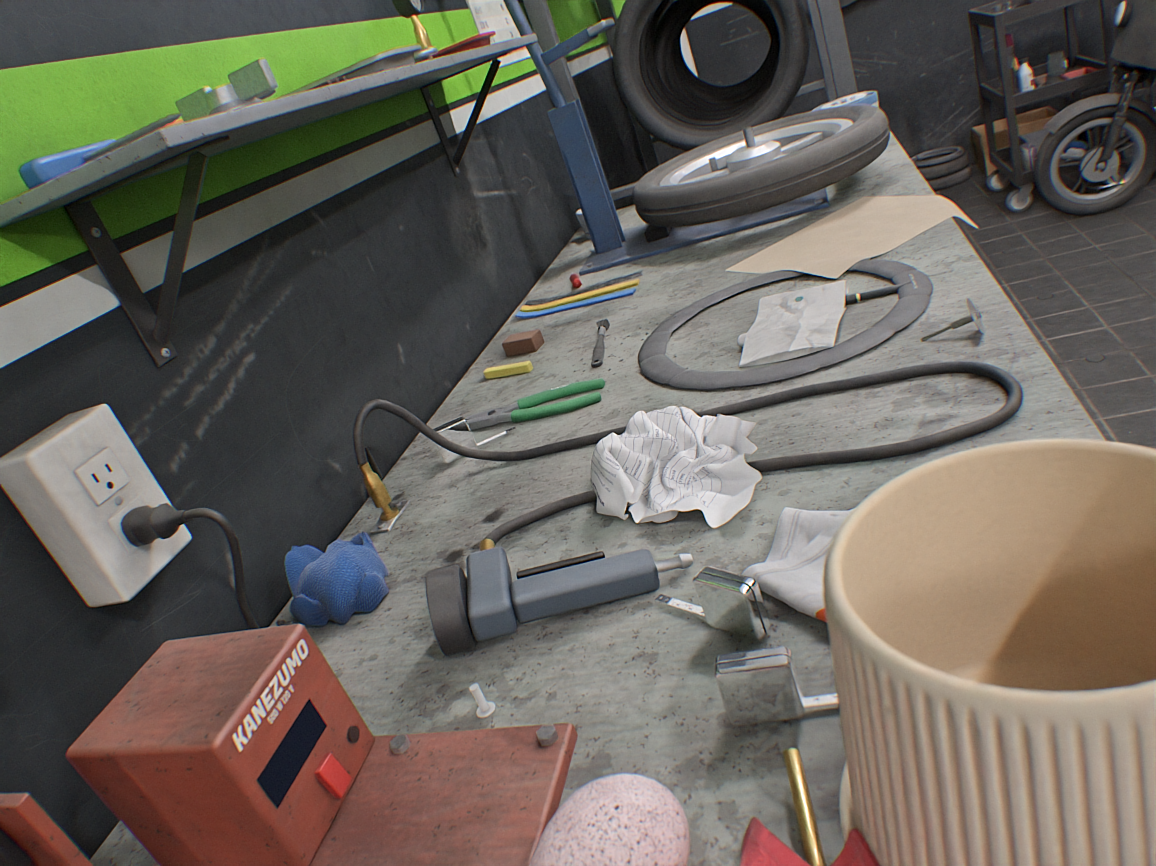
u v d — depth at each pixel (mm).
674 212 1238
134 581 541
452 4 1363
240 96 605
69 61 618
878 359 740
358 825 441
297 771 429
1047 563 329
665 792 351
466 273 1209
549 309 1252
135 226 650
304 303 836
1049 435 552
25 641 503
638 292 1187
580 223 1623
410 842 418
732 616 479
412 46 812
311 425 809
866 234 1060
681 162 1463
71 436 519
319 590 654
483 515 739
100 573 526
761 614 472
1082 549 317
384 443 922
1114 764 205
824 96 4201
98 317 601
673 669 481
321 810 440
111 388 600
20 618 503
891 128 4202
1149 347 2152
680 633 507
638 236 1467
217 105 604
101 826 524
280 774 417
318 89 630
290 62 894
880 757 261
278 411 767
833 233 1112
